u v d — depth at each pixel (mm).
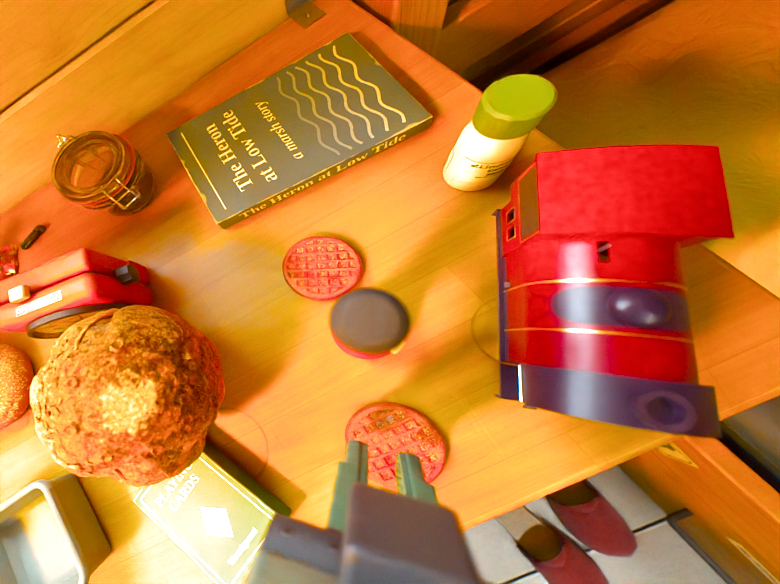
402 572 92
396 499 119
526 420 231
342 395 267
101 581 284
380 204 296
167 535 261
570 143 499
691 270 226
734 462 441
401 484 190
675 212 160
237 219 324
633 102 459
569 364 168
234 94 371
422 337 261
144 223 362
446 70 309
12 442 341
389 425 246
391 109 296
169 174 369
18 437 341
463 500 230
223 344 305
